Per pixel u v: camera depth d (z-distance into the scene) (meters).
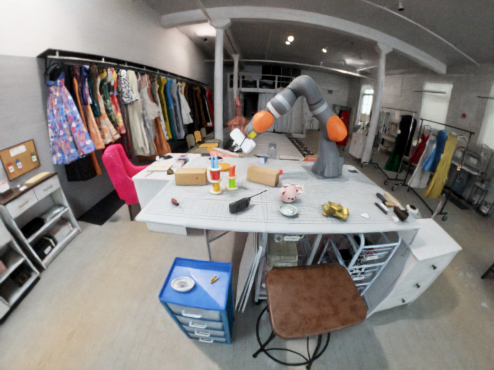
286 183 1.176
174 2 2.613
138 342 0.845
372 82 7.658
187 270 0.808
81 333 0.734
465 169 2.729
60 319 0.745
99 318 0.908
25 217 1.067
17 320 0.526
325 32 4.113
